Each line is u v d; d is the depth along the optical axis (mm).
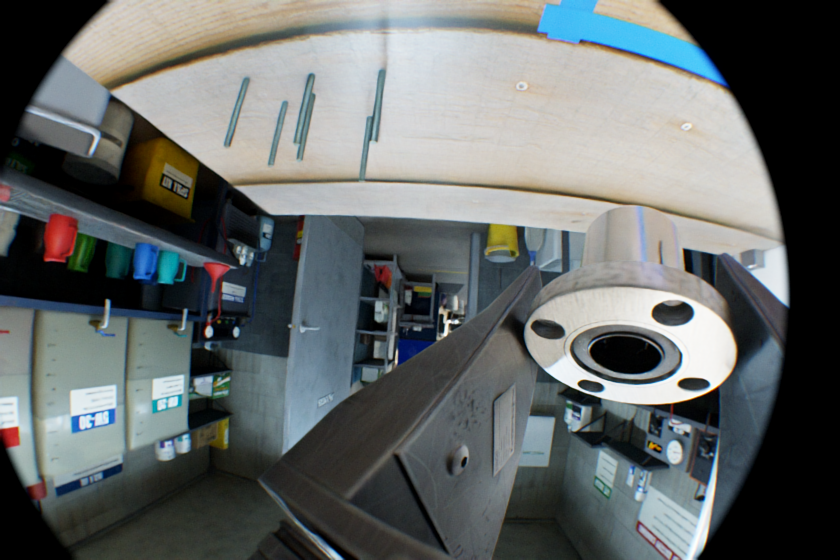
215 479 2798
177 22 158
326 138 328
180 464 2465
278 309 3028
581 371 71
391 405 53
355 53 203
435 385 54
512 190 407
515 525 2445
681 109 181
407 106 264
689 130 201
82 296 1550
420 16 164
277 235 3119
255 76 227
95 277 1643
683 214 360
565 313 58
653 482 1322
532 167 339
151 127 1365
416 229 2959
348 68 220
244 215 2441
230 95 251
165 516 1980
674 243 58
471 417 57
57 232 805
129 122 1220
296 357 1865
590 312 54
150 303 2162
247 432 2945
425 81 228
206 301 1902
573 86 201
